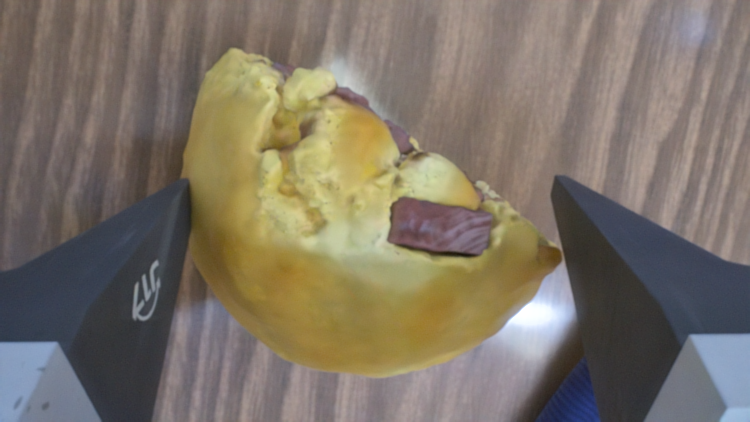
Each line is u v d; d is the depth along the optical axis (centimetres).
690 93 17.0
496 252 12.0
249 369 16.5
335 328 12.5
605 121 16.8
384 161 11.7
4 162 14.8
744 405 7.0
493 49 16.0
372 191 11.0
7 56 14.4
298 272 11.9
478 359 17.4
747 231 18.0
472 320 12.8
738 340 7.7
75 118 14.8
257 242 11.7
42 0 14.3
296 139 12.2
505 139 16.5
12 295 8.8
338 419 17.1
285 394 16.7
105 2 14.5
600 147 16.9
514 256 12.2
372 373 13.6
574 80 16.5
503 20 15.9
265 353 16.5
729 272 9.4
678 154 17.3
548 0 16.0
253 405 16.6
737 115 17.3
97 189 15.2
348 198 11.1
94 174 15.1
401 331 12.2
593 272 11.2
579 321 12.0
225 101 12.1
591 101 16.6
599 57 16.5
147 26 14.7
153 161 15.3
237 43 15.1
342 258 11.6
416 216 11.4
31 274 9.4
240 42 15.1
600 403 10.9
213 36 15.0
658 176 17.3
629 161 17.1
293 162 11.1
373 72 15.7
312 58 15.4
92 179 15.1
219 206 12.2
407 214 11.3
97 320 8.8
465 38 15.9
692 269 9.5
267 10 15.1
